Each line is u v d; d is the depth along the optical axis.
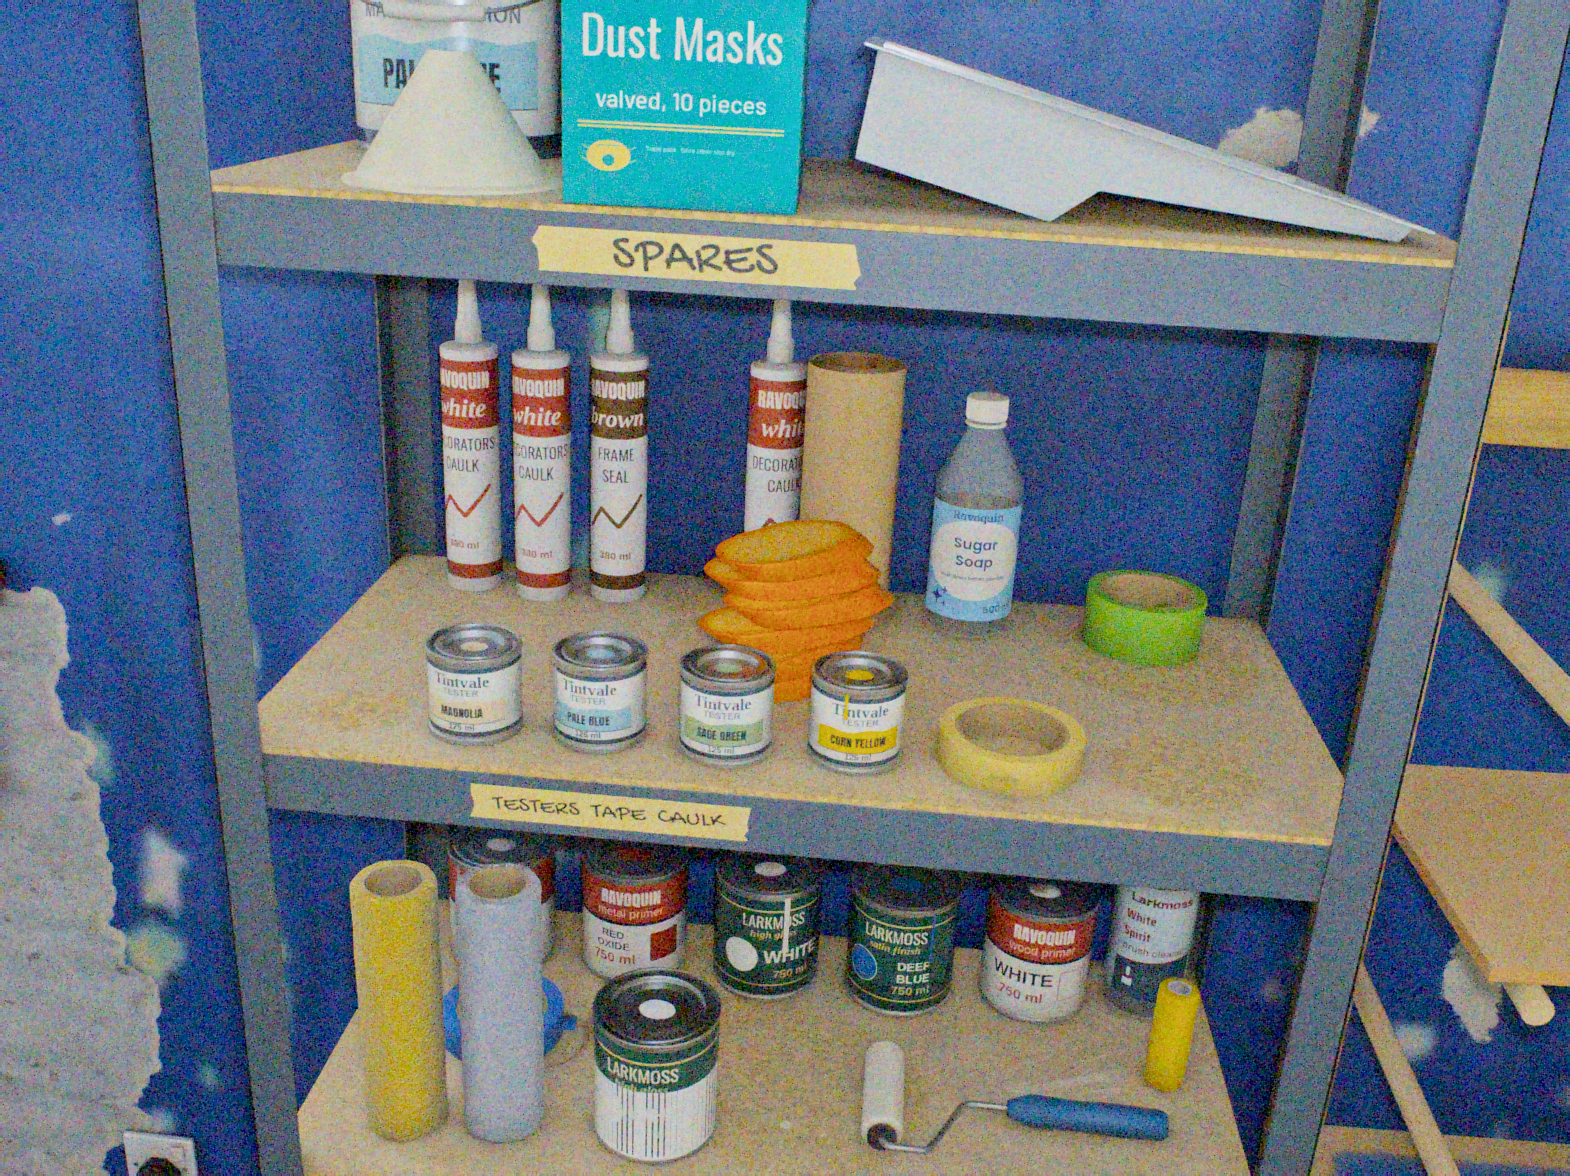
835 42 1.220
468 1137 1.207
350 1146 1.190
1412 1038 1.520
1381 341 1.268
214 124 1.290
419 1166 1.174
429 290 1.327
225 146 1.296
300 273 1.332
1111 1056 1.342
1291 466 1.262
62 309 1.365
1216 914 1.412
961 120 0.874
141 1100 1.708
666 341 1.325
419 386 1.326
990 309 0.865
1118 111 1.219
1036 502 1.348
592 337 1.329
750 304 1.306
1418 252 0.857
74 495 1.433
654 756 1.036
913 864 1.007
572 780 1.007
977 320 1.293
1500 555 1.326
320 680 1.124
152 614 1.473
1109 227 0.890
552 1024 1.307
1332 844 0.969
